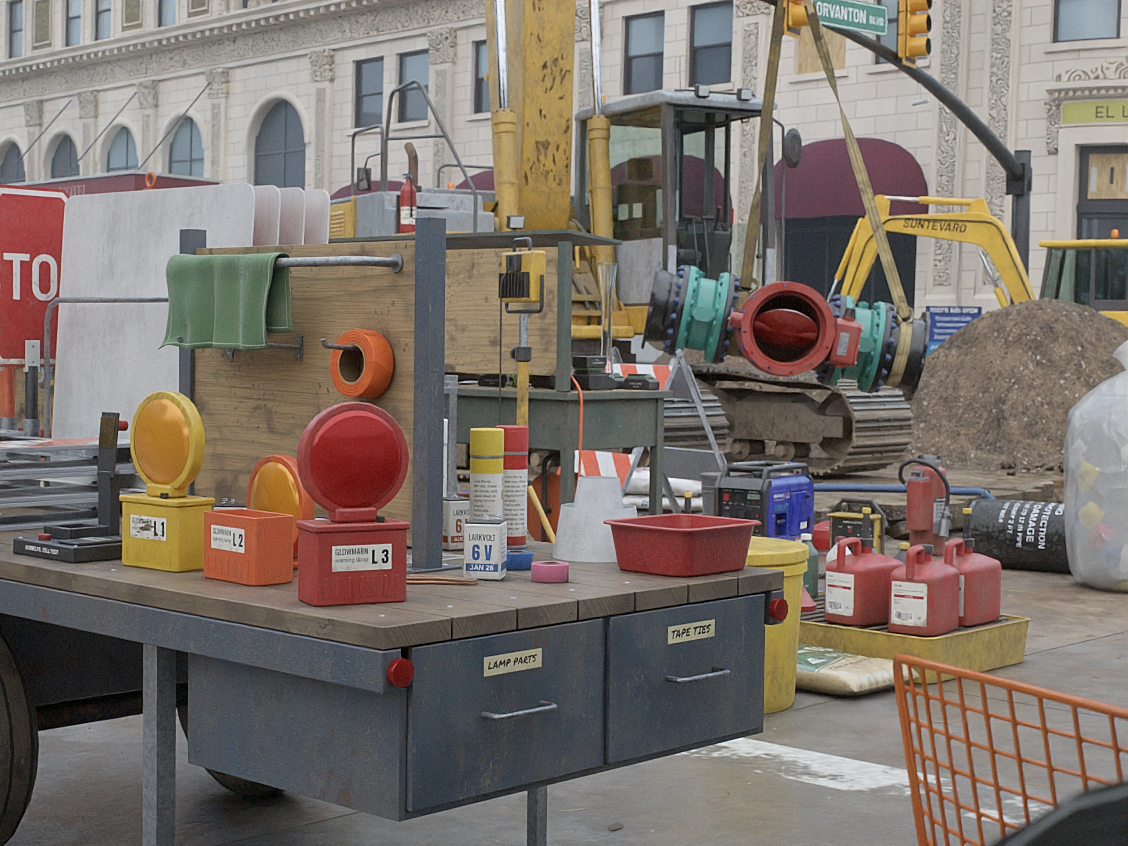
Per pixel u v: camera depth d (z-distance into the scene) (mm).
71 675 3952
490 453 3579
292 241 4231
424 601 2984
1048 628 7066
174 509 3290
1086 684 5920
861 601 6112
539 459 13377
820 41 11894
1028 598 7884
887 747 4965
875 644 5985
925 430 16517
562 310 6895
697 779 4576
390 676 2722
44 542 3474
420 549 3365
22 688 3664
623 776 4597
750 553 5300
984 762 4804
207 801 4297
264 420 3683
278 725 2962
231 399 3754
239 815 4177
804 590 6466
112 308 4460
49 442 4123
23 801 3670
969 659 6036
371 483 2954
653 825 4140
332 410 2933
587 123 15169
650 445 7297
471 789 2868
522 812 4237
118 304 4443
